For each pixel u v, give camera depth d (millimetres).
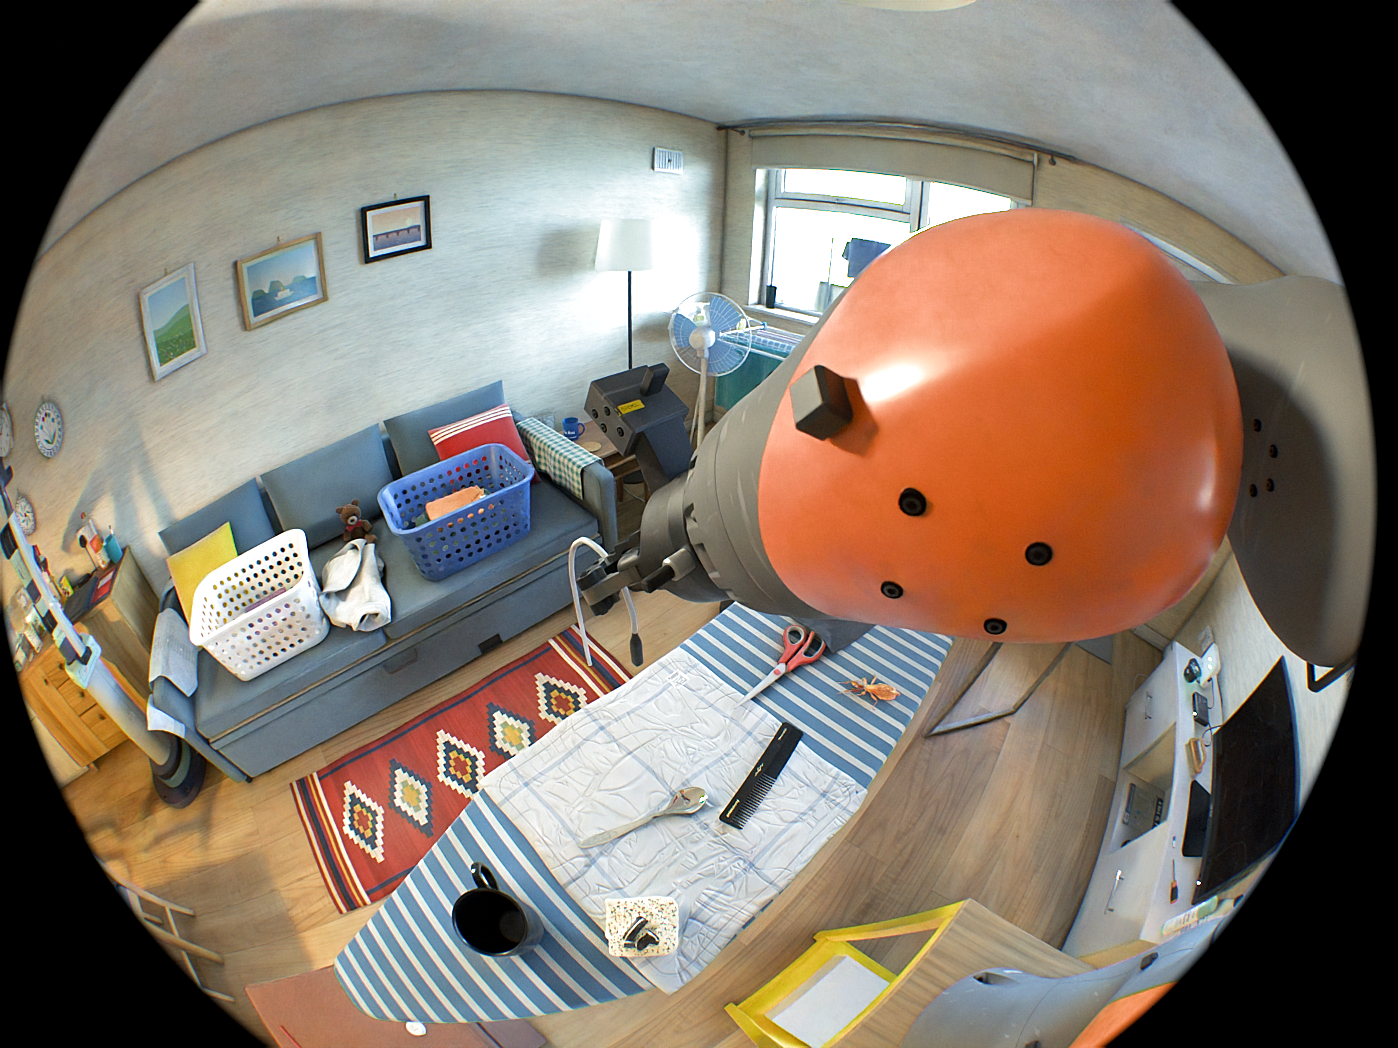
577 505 1860
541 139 1644
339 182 1104
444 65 920
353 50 546
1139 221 962
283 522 1335
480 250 1755
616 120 1839
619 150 1961
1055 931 531
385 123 1092
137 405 726
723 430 170
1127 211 990
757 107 1832
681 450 247
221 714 755
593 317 2404
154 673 582
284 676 968
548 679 1595
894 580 105
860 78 1160
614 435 242
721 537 164
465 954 265
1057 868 753
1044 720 1319
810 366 119
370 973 188
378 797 1046
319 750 1122
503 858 394
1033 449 63
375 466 1589
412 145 1244
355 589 1244
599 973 279
